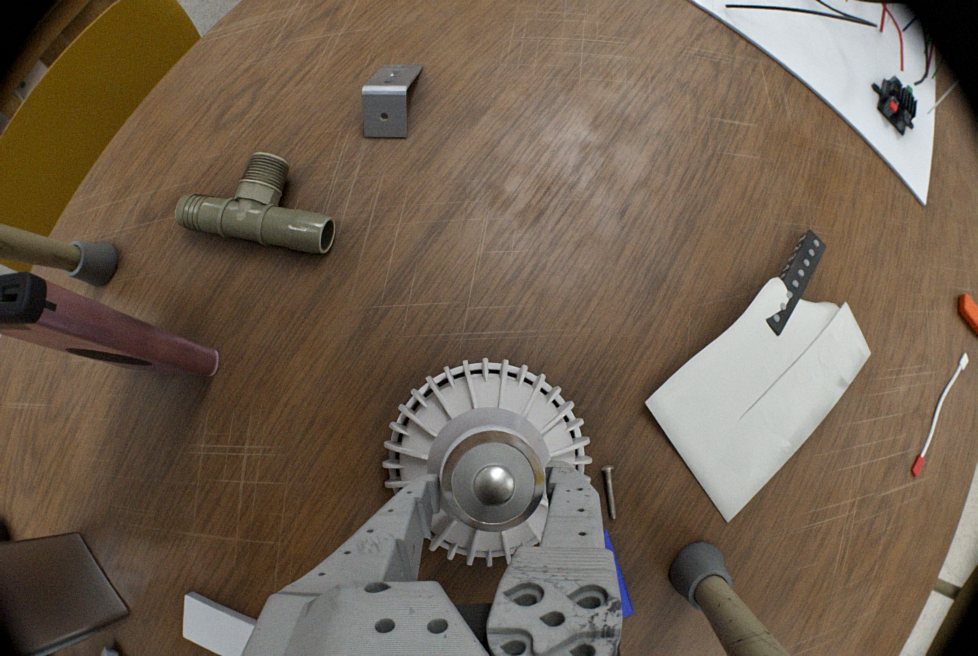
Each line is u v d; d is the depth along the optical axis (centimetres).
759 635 12.6
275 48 28.6
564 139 27.0
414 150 26.9
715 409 24.2
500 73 27.9
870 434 24.0
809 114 27.9
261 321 25.2
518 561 8.1
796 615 22.3
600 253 25.8
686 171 26.7
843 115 27.7
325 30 28.8
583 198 26.3
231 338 25.1
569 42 28.4
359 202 26.3
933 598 87.0
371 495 23.8
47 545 19.2
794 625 22.1
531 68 27.9
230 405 24.5
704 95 27.8
